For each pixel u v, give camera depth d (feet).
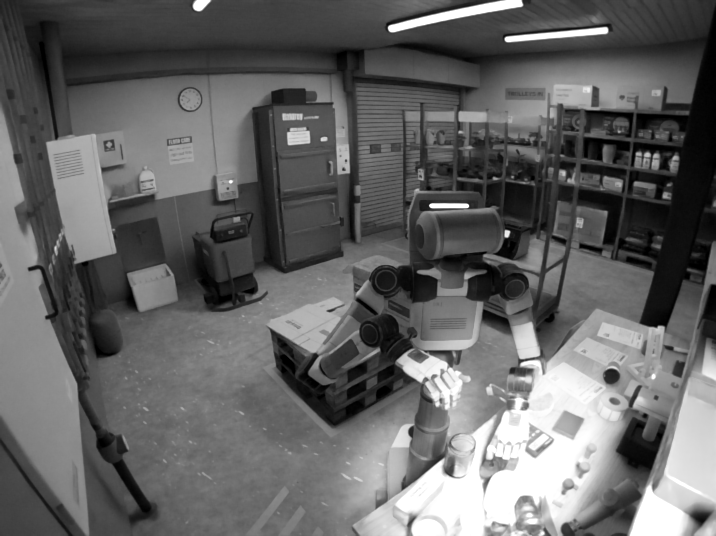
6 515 1.337
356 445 6.740
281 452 6.588
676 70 12.461
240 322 11.434
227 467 6.171
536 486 2.639
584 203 16.469
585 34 12.600
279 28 10.690
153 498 5.310
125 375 8.689
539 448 2.970
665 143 11.877
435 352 4.030
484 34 14.703
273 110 12.951
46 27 6.631
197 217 14.126
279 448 6.686
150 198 12.757
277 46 13.389
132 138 11.722
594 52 14.947
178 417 7.386
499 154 20.106
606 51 14.478
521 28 13.022
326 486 5.820
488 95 20.734
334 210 15.825
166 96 12.020
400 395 8.078
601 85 15.226
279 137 13.416
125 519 4.635
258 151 14.515
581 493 2.479
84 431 4.656
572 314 10.817
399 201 20.464
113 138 10.928
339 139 17.237
